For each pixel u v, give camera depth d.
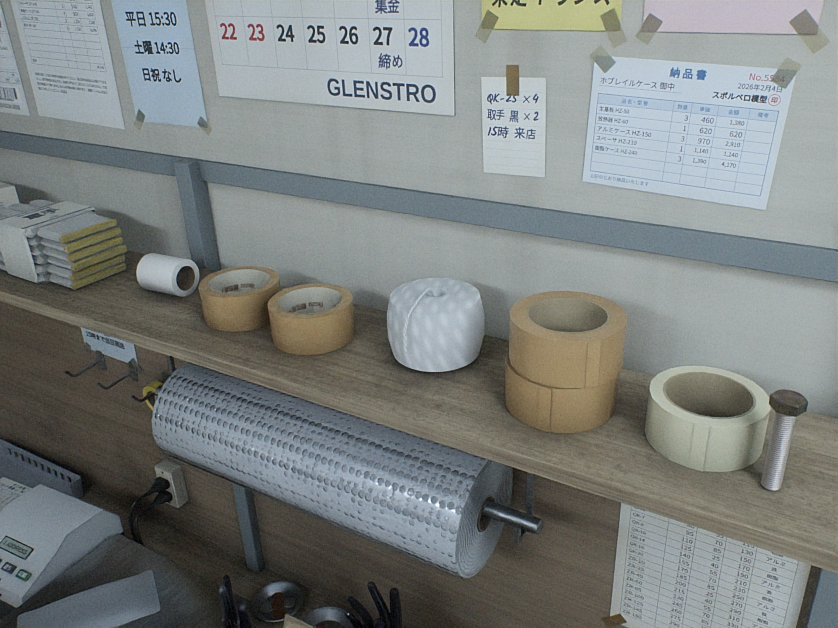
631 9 0.707
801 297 0.730
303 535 1.309
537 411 0.717
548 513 0.992
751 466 0.665
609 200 0.792
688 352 0.814
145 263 1.033
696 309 0.790
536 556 1.035
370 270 1.005
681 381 0.720
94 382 1.474
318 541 1.292
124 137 1.158
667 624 0.960
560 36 0.751
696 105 0.709
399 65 0.855
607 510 0.939
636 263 0.804
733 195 0.724
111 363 1.413
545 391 0.702
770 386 0.782
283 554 1.366
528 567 1.052
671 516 0.632
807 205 0.695
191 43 1.008
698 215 0.750
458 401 0.775
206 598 1.212
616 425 0.727
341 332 0.882
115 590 1.234
